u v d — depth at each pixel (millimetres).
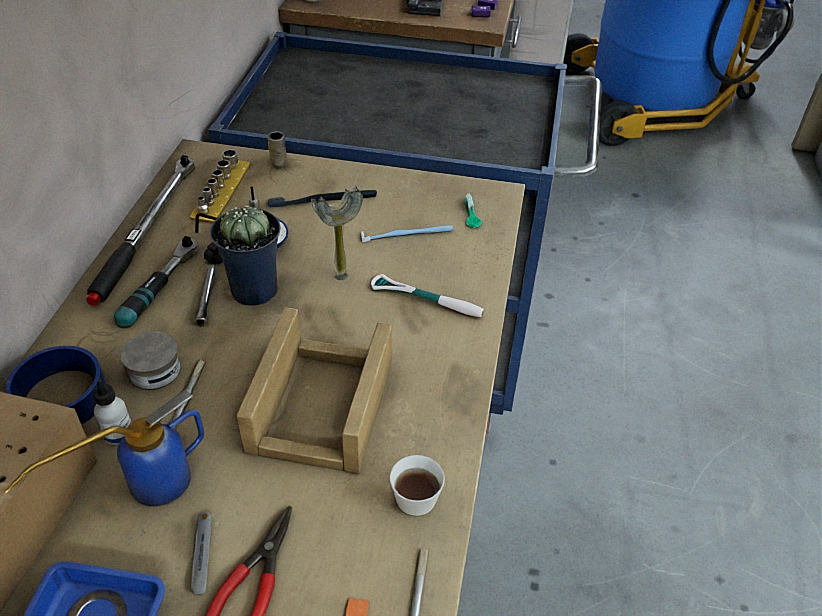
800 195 2970
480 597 1829
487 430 2096
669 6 2881
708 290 2587
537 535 1945
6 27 983
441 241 1322
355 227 1343
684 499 2027
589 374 2318
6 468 867
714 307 2531
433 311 1205
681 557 1912
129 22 1266
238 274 1157
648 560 1905
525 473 2071
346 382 1102
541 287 2578
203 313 1167
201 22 1525
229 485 980
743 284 2612
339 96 1741
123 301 1204
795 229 2825
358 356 1110
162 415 915
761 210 2899
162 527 937
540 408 2225
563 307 2514
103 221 1280
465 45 1921
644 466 2095
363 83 1784
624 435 2165
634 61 3074
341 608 873
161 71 1396
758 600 1840
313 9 1934
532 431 2168
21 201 1064
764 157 3145
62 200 1158
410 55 1856
